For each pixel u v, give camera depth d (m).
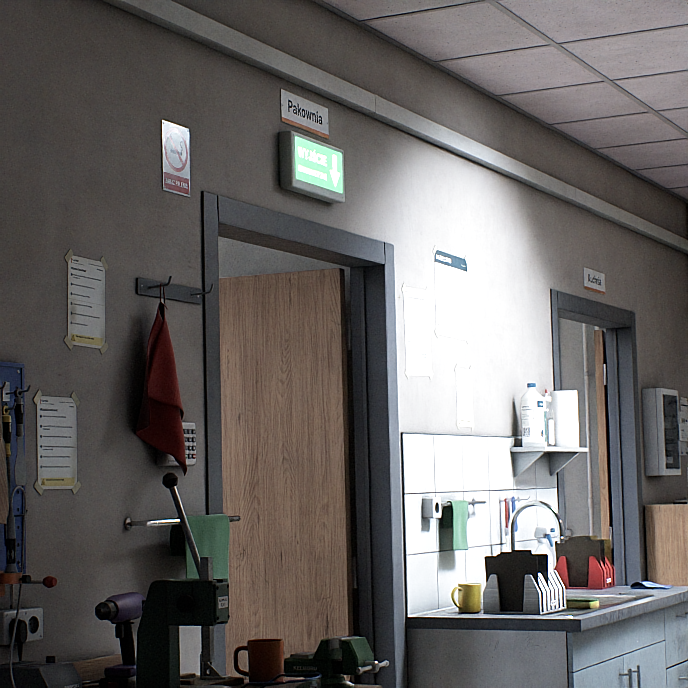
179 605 3.230
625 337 7.800
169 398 4.028
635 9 5.190
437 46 5.582
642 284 8.028
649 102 6.493
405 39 5.484
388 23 5.287
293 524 5.371
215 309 4.365
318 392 5.366
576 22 5.324
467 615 5.300
